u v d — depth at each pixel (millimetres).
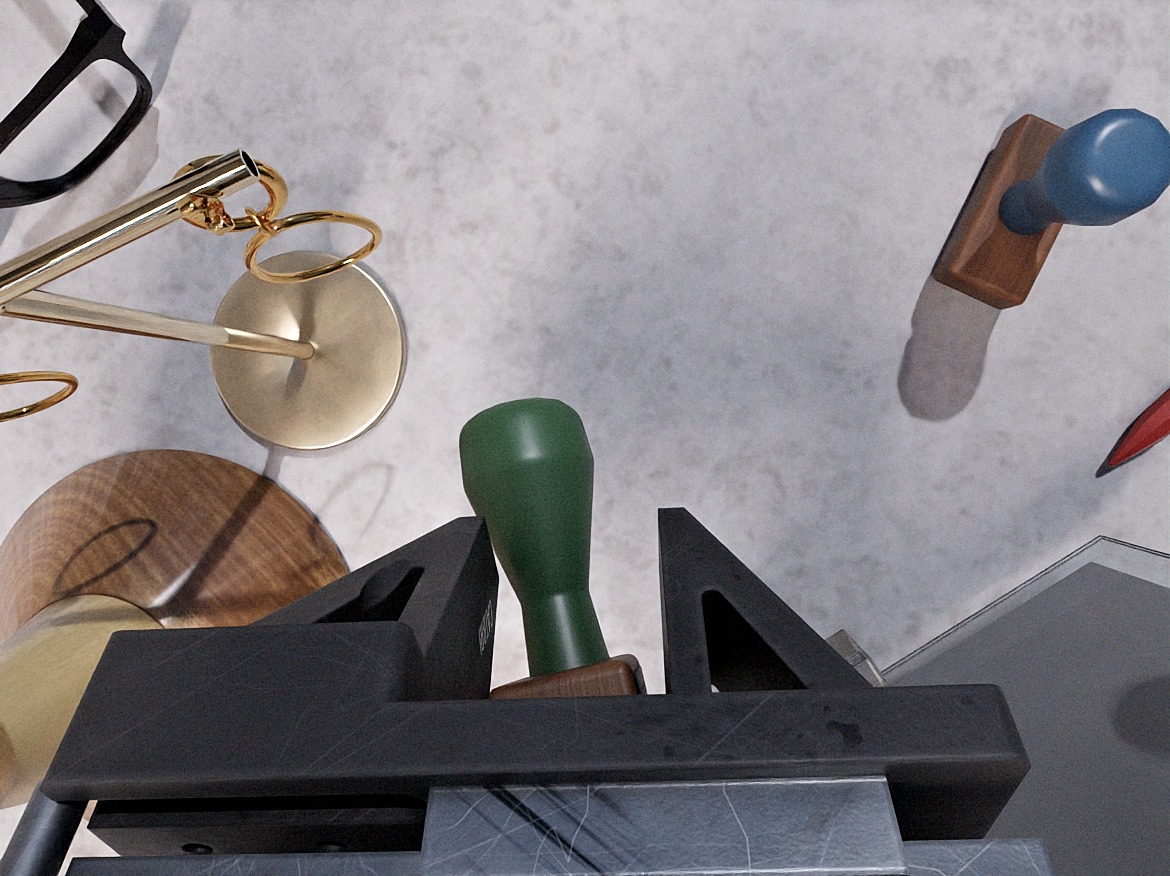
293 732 77
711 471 244
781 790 72
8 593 236
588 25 240
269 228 142
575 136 242
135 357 252
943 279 228
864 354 240
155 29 247
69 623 204
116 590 219
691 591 116
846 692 76
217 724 78
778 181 239
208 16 246
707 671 106
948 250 228
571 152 242
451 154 244
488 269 245
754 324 241
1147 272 235
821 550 244
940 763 71
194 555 230
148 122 248
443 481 249
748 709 75
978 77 235
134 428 253
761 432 243
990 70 234
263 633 85
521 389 246
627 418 245
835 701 75
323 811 82
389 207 246
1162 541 238
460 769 73
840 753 72
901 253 238
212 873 76
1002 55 234
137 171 249
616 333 244
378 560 116
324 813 82
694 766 72
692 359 243
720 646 124
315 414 246
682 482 245
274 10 245
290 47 245
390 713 78
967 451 240
